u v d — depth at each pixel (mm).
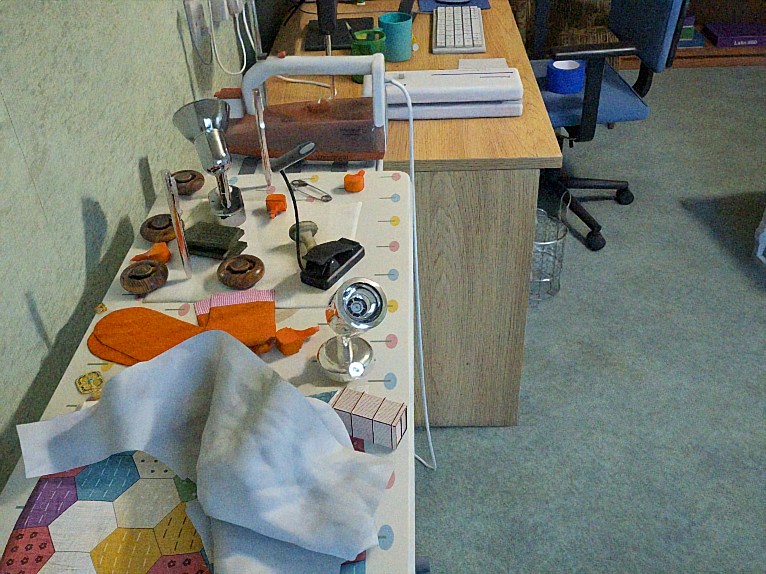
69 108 938
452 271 1589
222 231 921
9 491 655
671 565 1541
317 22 2078
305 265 906
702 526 1611
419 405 1828
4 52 792
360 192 1044
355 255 895
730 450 1771
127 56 1129
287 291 866
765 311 2167
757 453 1760
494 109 1555
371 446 677
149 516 625
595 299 2246
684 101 3336
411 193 1059
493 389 1789
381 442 674
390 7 2204
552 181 2577
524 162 1433
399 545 595
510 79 1554
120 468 668
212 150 938
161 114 1276
